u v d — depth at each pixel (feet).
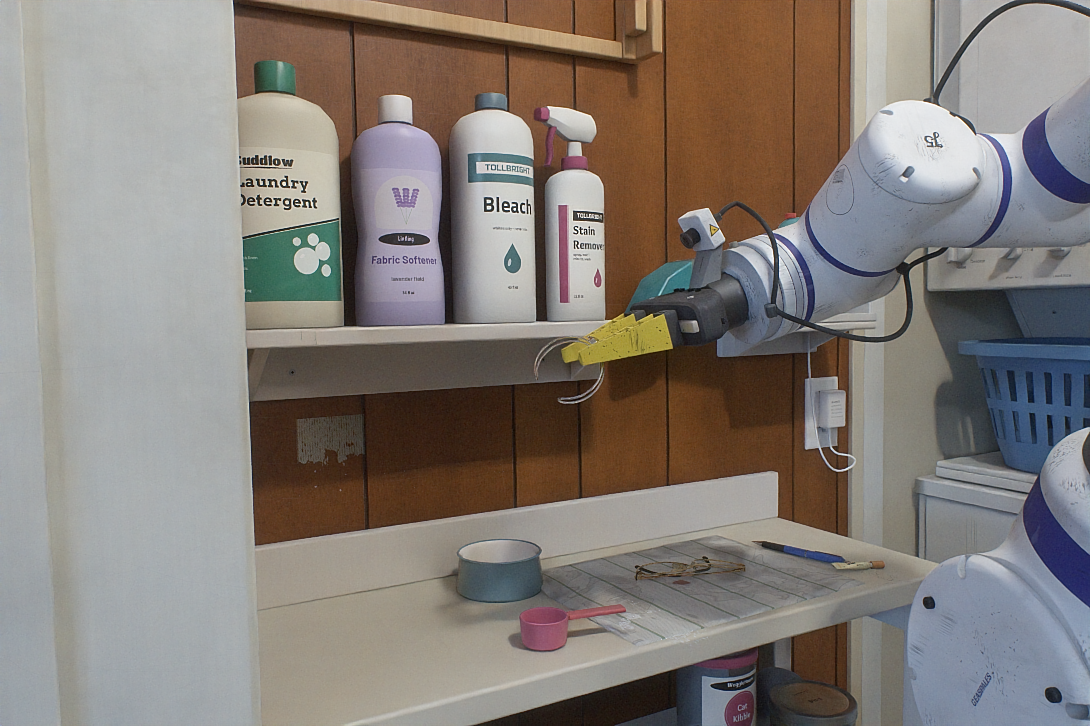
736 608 2.933
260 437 3.071
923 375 4.845
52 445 1.641
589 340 2.455
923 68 4.719
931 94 4.762
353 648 2.656
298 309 2.752
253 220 2.685
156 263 1.715
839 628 4.611
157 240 1.714
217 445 1.789
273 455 3.096
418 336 2.876
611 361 3.800
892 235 2.316
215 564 1.799
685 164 3.950
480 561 3.328
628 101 3.778
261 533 3.089
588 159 3.691
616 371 3.816
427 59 3.311
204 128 1.747
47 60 1.607
